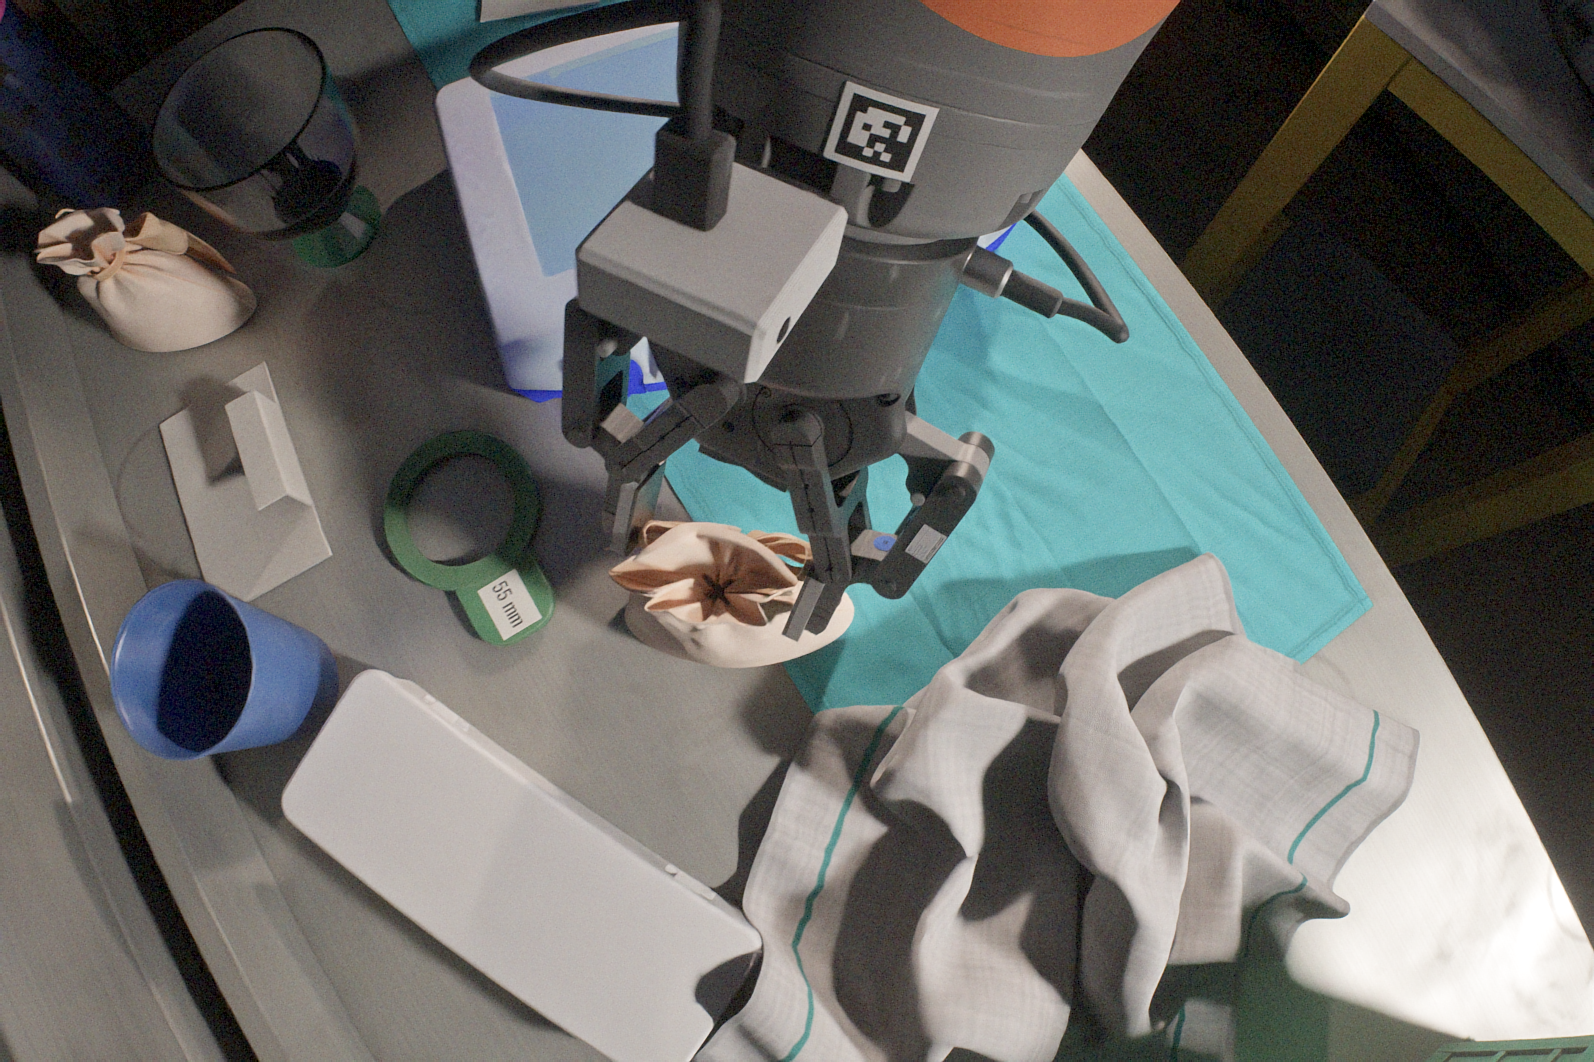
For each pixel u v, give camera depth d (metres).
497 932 0.352
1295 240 0.989
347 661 0.411
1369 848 0.393
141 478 0.430
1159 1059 0.365
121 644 0.325
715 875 0.393
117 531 0.413
